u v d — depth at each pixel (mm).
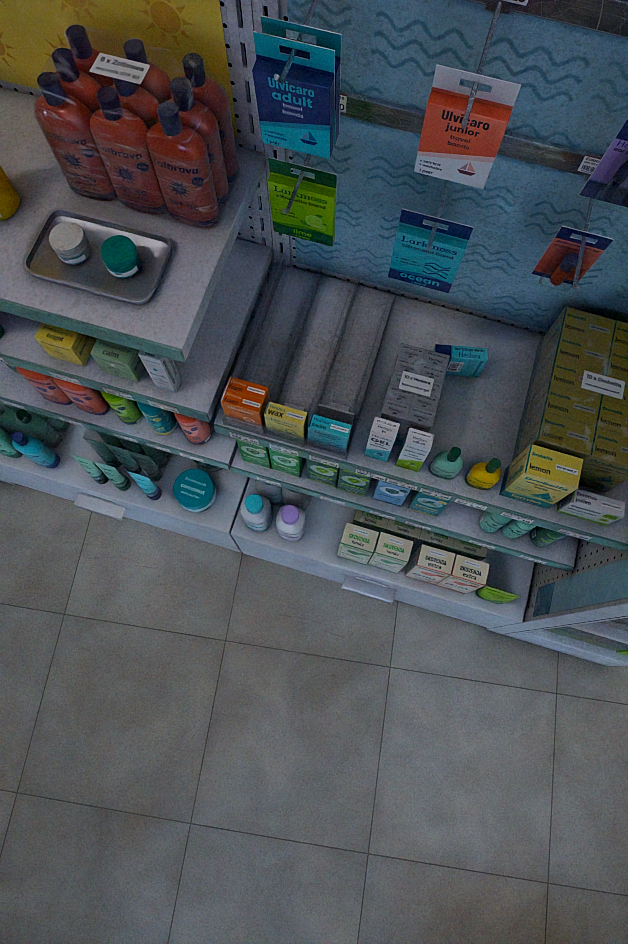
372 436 912
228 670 1650
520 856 1529
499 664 1665
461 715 1625
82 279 799
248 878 1506
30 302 791
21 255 812
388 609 1704
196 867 1512
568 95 664
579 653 1593
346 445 946
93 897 1489
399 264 797
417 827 1545
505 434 1016
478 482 956
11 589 1703
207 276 807
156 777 1570
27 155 861
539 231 859
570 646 1531
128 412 1187
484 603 1397
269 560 1667
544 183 781
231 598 1706
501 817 1555
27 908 1479
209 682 1640
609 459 878
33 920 1472
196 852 1521
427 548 1259
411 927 1481
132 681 1638
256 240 1063
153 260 809
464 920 1487
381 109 742
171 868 1510
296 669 1653
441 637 1684
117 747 1589
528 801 1567
